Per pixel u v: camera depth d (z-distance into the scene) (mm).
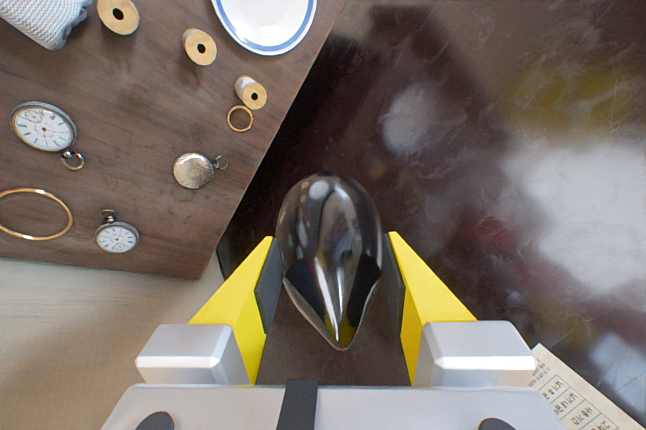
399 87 295
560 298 161
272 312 104
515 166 195
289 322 341
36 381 263
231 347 68
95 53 262
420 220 240
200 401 50
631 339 138
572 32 188
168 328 69
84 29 250
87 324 328
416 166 256
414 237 241
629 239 146
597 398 141
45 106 262
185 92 309
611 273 148
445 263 215
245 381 76
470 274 200
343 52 392
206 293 470
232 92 328
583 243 159
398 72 302
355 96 348
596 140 166
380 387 51
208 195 390
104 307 356
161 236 396
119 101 289
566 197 170
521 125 198
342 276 106
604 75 170
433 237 228
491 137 212
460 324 63
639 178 149
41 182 302
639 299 139
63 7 202
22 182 295
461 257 208
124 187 339
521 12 217
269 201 452
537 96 195
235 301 82
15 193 298
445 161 236
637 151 152
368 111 323
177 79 299
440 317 70
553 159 179
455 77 247
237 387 52
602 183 159
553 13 199
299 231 127
